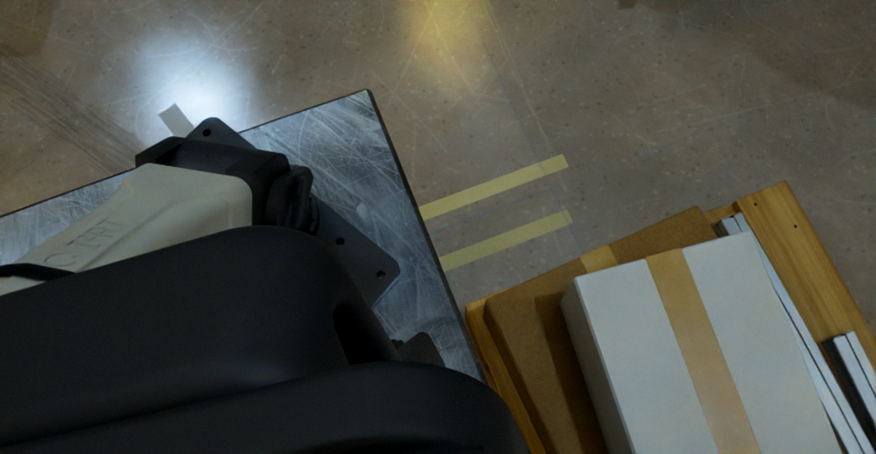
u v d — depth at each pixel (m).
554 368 1.024
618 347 0.885
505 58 1.509
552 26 1.533
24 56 1.531
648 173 1.417
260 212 0.410
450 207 1.399
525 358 1.029
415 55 1.515
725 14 1.536
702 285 0.910
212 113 1.476
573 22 1.536
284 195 0.429
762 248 1.174
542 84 1.487
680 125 1.451
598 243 1.371
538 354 1.031
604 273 0.917
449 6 1.554
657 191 1.404
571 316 0.990
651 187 1.407
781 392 0.864
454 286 1.347
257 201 0.402
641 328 0.893
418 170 1.427
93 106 1.486
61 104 1.490
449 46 1.521
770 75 1.486
